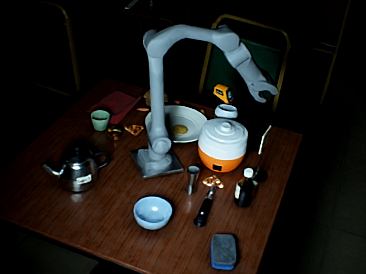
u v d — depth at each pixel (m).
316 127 3.479
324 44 3.519
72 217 1.573
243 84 2.575
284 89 3.855
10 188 1.647
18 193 1.632
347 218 2.782
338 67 4.248
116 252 1.480
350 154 3.266
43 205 1.601
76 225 1.548
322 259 2.525
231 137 1.760
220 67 2.590
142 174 1.751
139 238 1.532
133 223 1.579
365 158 3.248
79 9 3.501
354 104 3.783
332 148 3.299
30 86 3.202
